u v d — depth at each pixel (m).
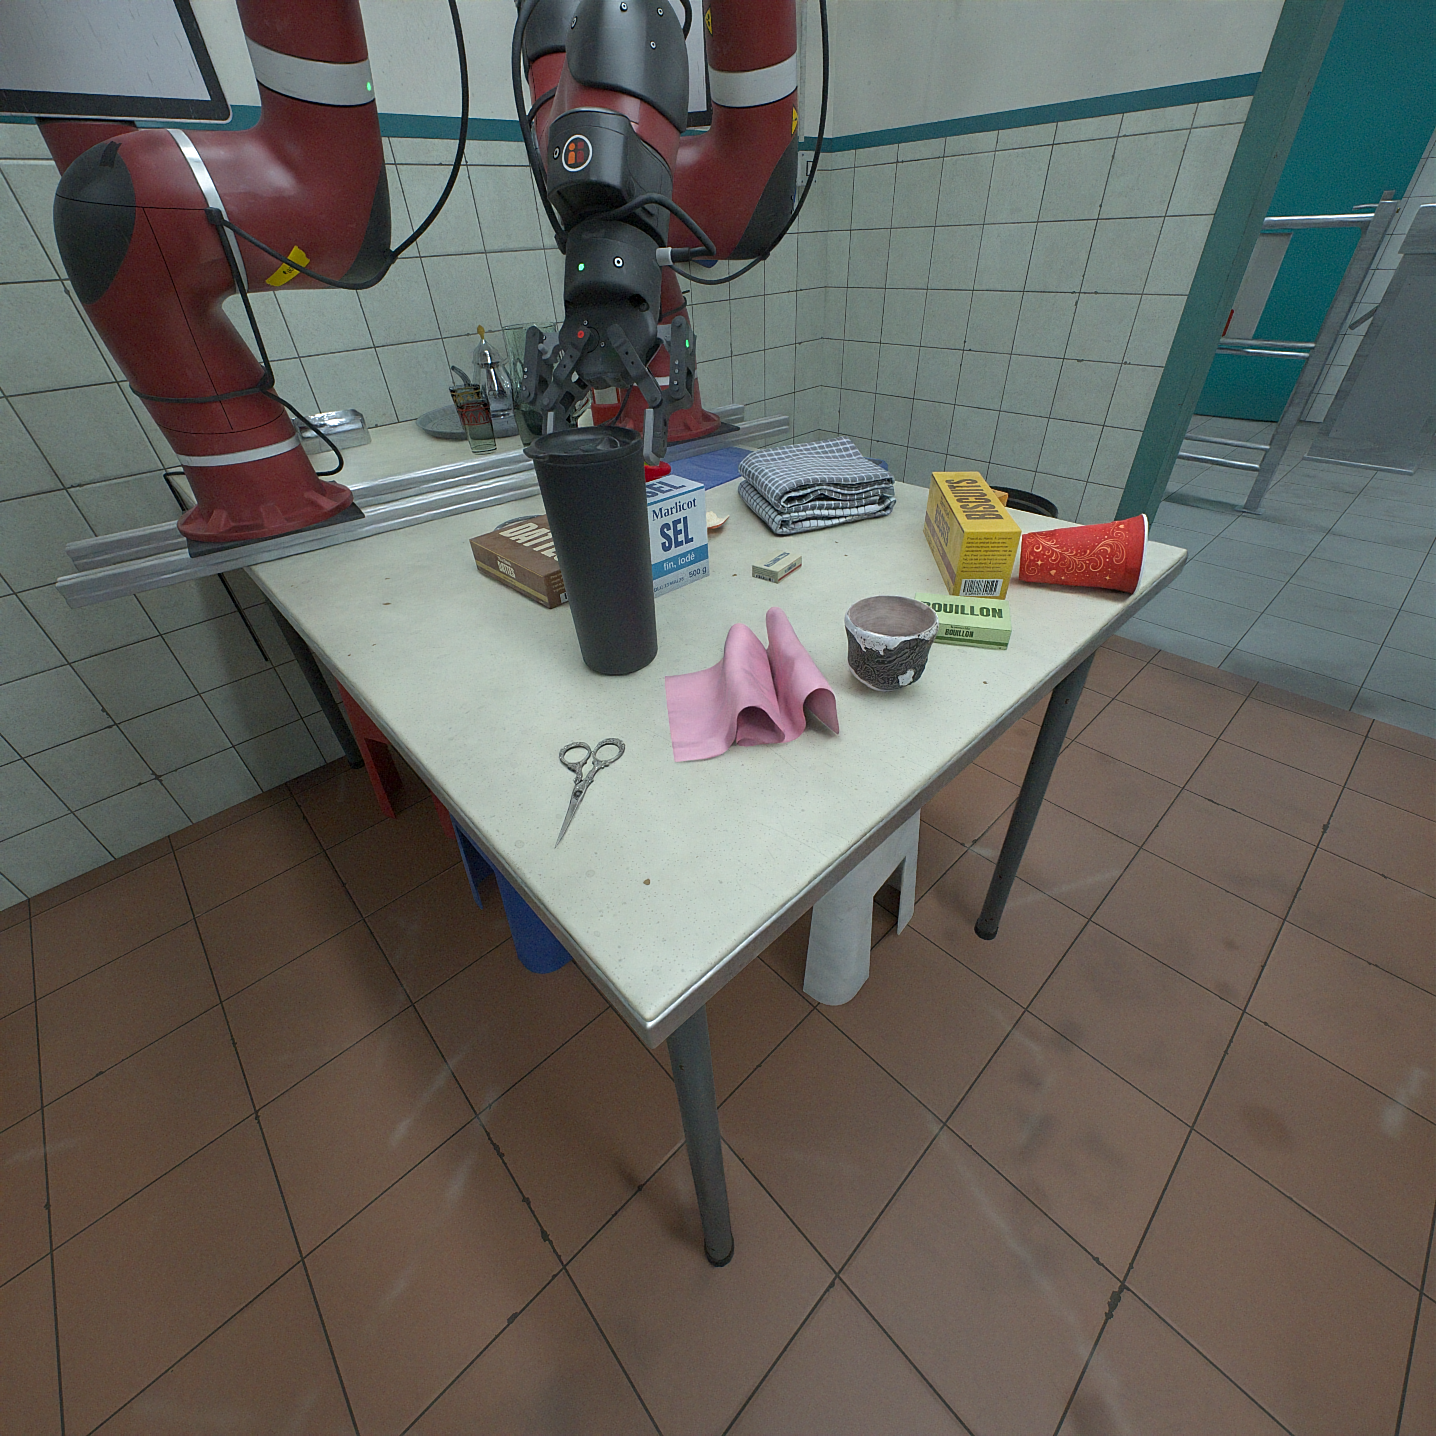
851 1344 0.771
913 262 1.924
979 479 0.751
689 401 0.503
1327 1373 0.735
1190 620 2.076
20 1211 0.915
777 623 0.534
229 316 1.204
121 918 1.315
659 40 0.464
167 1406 0.753
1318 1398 0.720
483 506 0.968
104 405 1.142
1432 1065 0.989
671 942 0.365
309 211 0.675
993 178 1.687
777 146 0.802
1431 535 2.510
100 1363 0.785
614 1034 1.081
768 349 2.111
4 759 1.247
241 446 0.782
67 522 1.171
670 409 0.504
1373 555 2.393
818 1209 0.878
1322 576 2.278
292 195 0.662
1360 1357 0.744
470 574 0.780
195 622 1.364
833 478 0.806
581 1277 0.831
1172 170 1.438
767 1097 0.993
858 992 1.122
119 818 1.418
